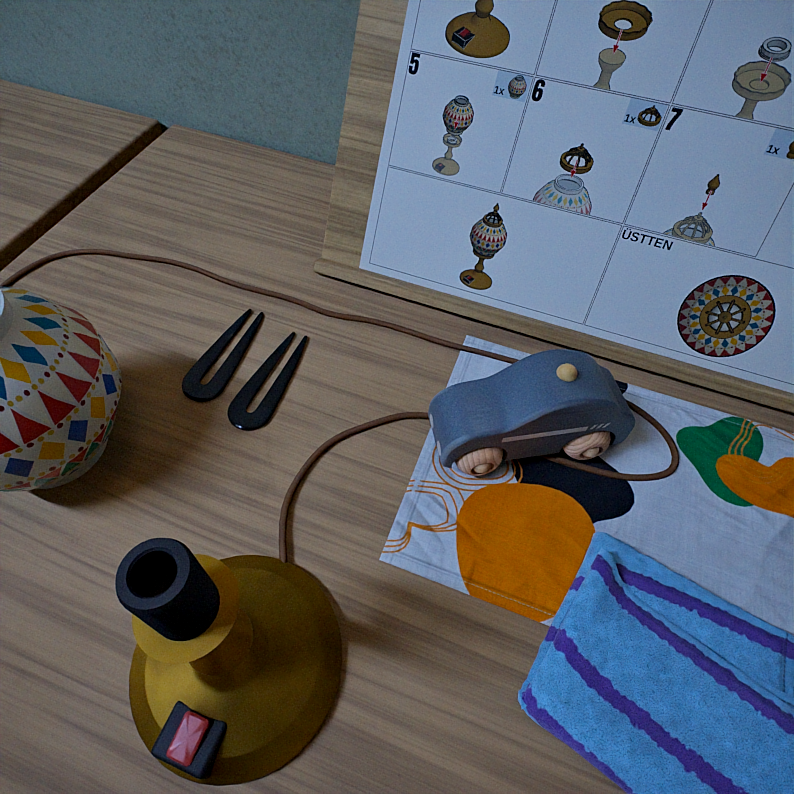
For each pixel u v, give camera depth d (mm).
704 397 461
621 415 376
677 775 289
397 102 455
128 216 570
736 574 372
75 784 293
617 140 420
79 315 365
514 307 492
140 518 381
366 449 419
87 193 613
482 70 428
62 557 363
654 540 384
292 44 555
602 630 328
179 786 294
